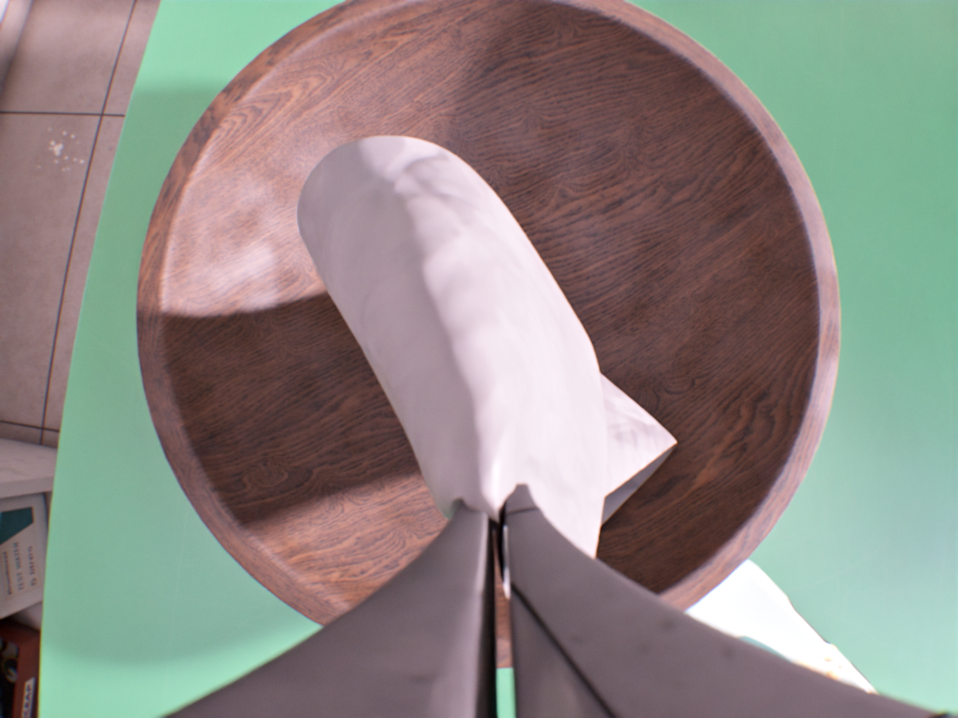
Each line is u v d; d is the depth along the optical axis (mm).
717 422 271
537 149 298
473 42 272
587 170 297
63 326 1195
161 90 316
